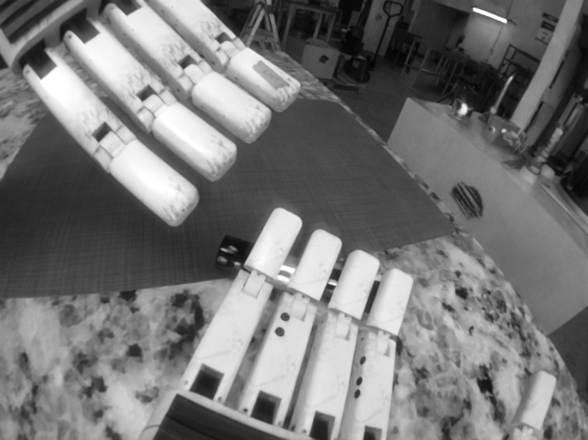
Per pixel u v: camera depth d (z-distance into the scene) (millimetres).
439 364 194
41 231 180
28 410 86
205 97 90
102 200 227
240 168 314
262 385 77
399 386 176
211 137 85
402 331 212
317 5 3467
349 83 3014
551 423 153
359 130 481
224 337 83
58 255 172
